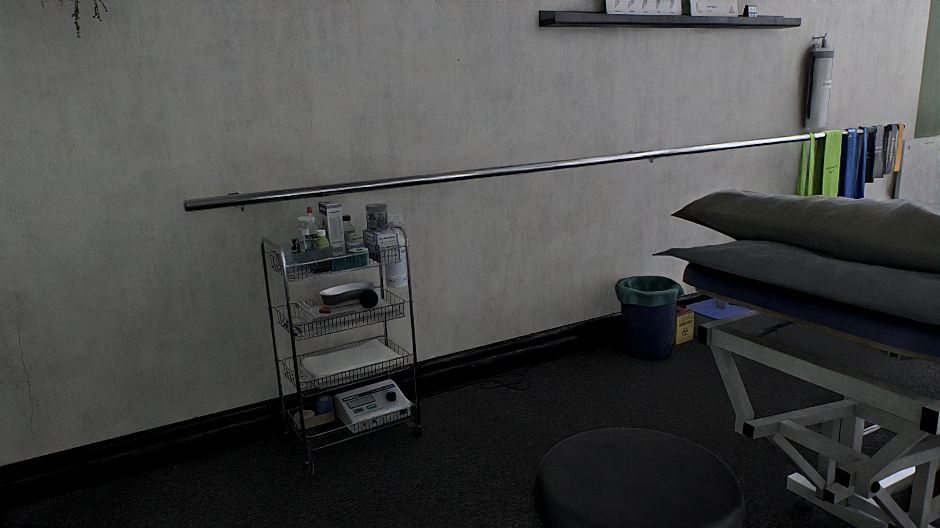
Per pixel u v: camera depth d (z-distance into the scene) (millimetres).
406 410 2276
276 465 2187
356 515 1904
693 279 1391
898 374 2639
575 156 2812
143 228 2055
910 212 1097
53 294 1972
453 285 2645
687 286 3312
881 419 1515
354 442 2311
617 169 2940
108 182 1984
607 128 2866
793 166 3529
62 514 1974
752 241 1363
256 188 2198
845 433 1677
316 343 2410
